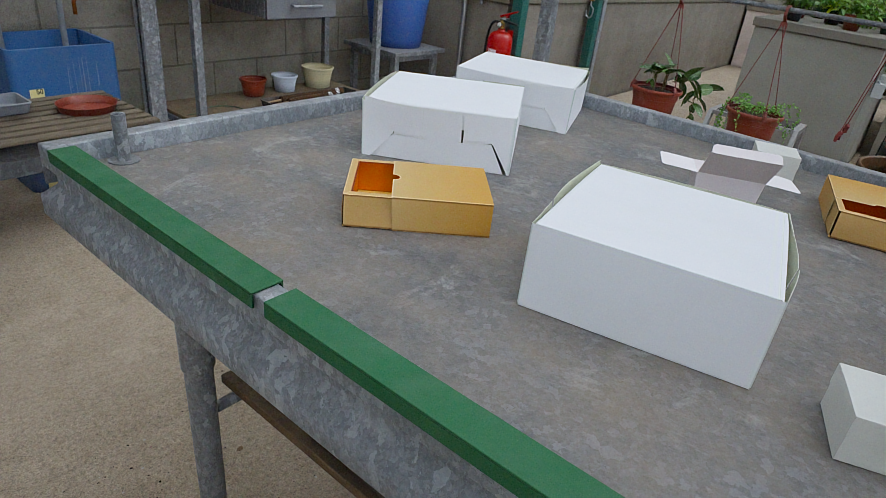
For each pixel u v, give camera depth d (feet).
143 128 3.221
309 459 4.465
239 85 10.989
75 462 4.201
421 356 1.928
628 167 3.842
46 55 7.288
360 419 1.817
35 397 4.695
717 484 1.579
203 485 3.609
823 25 11.105
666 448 1.678
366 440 1.780
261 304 1.938
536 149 3.967
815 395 1.958
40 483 4.017
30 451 4.237
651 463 1.622
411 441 1.711
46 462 4.171
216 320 2.203
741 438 1.744
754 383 1.983
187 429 4.588
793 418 1.845
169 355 5.313
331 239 2.561
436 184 2.793
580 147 4.112
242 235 2.510
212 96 10.049
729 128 5.097
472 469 1.506
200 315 2.244
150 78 7.321
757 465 1.654
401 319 2.097
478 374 1.879
